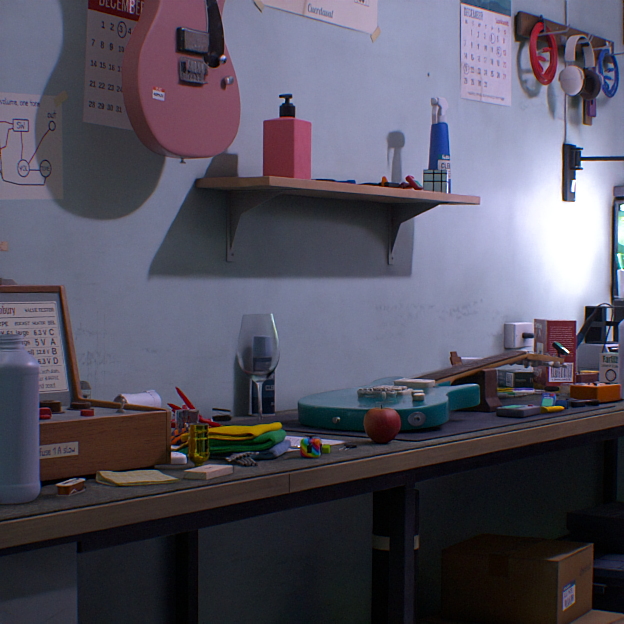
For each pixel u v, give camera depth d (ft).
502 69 14.169
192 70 9.594
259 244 11.071
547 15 14.964
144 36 9.307
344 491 8.648
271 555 11.275
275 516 11.308
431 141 12.416
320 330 11.750
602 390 12.076
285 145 10.504
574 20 15.494
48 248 9.269
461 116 13.536
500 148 14.170
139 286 9.982
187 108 9.642
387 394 10.145
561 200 15.294
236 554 10.917
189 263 10.409
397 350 12.705
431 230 13.132
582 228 15.731
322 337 11.775
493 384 11.315
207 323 10.587
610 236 16.341
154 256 10.101
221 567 10.773
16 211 9.034
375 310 12.405
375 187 11.189
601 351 14.822
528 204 14.676
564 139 15.330
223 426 8.793
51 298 8.323
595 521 13.451
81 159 9.493
